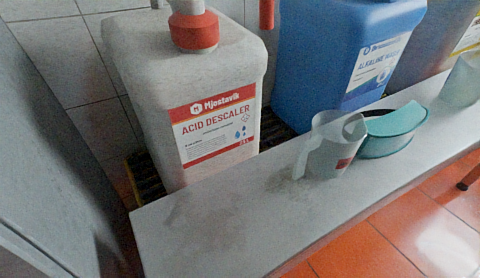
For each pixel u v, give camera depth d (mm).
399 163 521
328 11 575
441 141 567
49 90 580
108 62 635
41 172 343
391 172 504
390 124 504
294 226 420
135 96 386
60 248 308
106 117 715
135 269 677
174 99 395
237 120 504
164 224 424
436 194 1183
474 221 1092
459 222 1087
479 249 1011
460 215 1110
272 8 228
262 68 454
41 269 264
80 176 514
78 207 426
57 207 346
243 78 441
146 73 367
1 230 226
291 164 518
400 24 589
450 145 558
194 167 523
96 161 746
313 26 618
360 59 598
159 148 471
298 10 642
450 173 1271
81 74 622
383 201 475
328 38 595
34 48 554
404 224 1075
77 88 636
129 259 651
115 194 829
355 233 1043
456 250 1006
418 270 950
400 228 1062
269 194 465
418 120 517
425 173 508
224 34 453
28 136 355
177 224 424
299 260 415
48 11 531
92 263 389
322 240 419
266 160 526
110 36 456
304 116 777
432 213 1114
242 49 422
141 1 595
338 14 556
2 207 235
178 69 378
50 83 604
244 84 455
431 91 708
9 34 491
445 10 779
